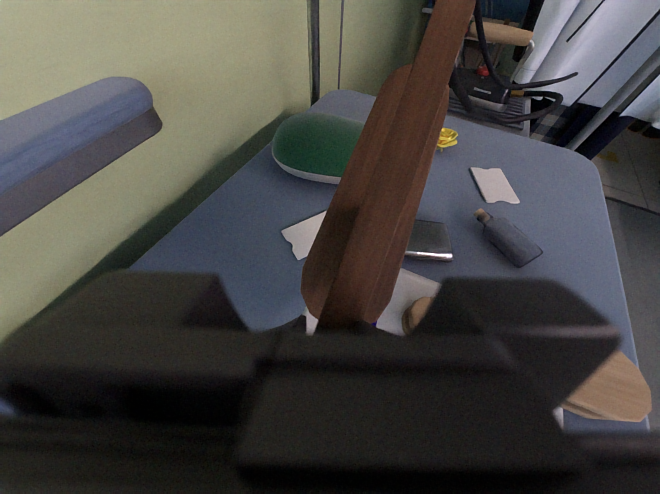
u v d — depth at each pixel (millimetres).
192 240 361
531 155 498
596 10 573
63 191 253
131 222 448
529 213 404
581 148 950
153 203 473
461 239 371
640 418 209
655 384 1027
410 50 1809
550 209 411
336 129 391
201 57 441
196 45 424
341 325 123
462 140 523
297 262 343
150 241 501
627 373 230
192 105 464
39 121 236
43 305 373
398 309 305
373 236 126
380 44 1213
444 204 413
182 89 434
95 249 410
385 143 129
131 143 297
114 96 267
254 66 560
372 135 232
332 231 228
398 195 126
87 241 394
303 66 725
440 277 333
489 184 438
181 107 446
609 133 867
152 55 371
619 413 211
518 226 388
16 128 228
